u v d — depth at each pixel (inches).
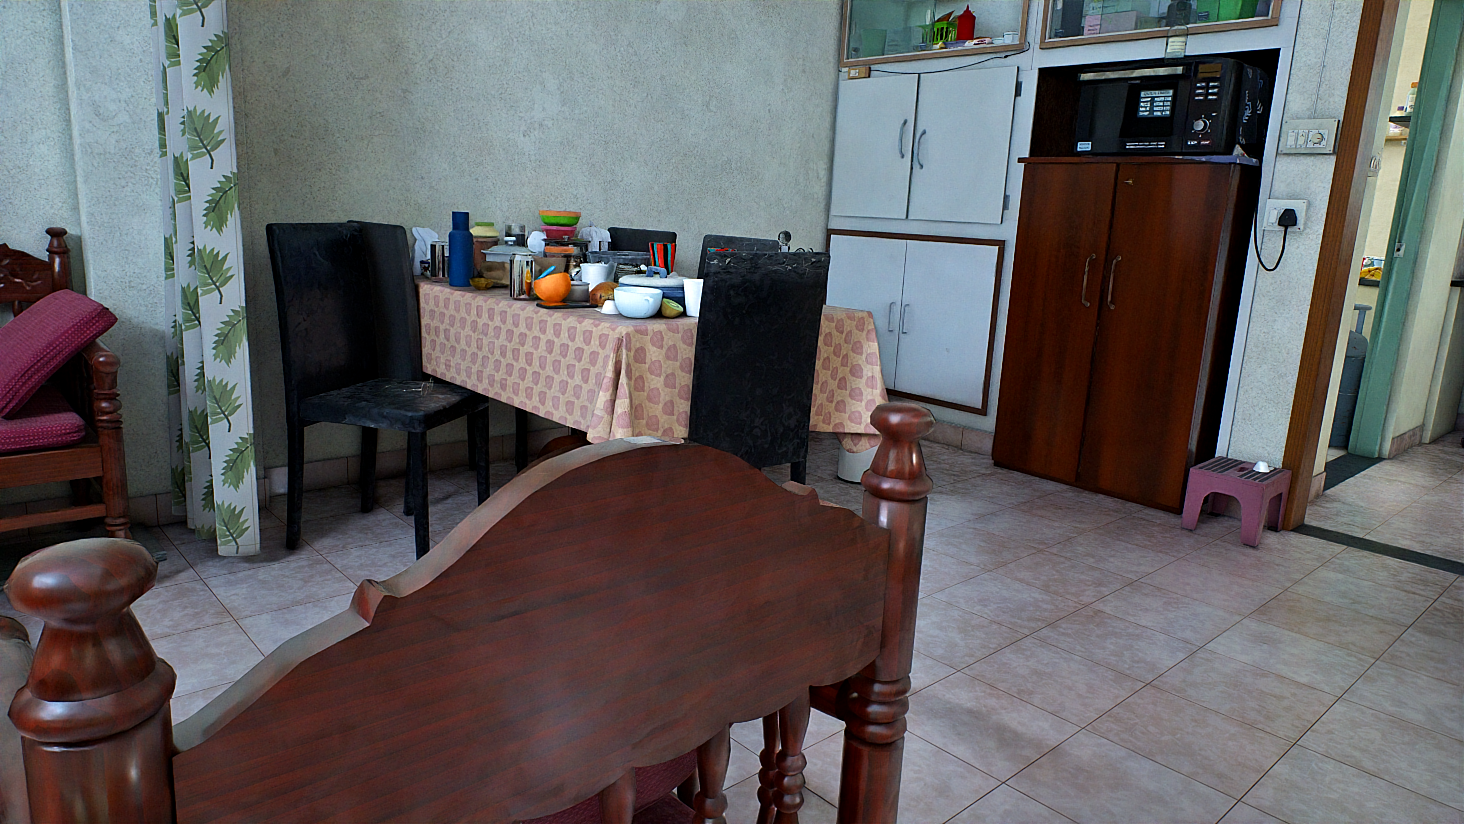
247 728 16.27
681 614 23.01
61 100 101.29
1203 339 128.80
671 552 22.40
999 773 69.65
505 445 145.76
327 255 106.39
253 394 115.86
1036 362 147.58
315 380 104.29
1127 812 65.77
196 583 95.70
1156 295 132.95
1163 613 99.99
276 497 123.18
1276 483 123.62
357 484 130.23
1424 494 151.84
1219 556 118.30
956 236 164.50
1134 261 134.79
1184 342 130.73
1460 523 137.14
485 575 18.98
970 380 164.58
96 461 87.89
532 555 19.67
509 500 19.44
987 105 156.62
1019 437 151.26
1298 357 126.71
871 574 28.21
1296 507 129.78
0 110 98.03
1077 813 65.38
